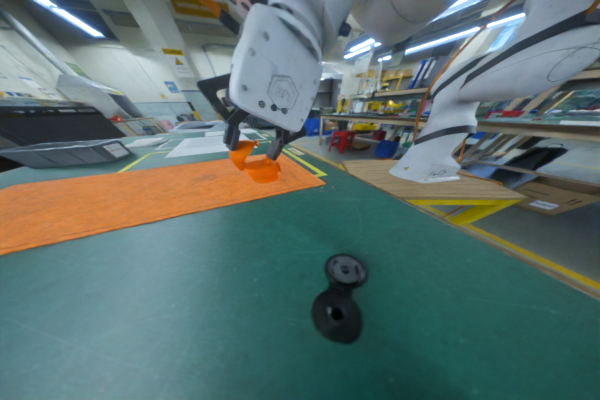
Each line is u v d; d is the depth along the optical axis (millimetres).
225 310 97
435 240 142
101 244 149
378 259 126
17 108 717
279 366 75
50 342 86
